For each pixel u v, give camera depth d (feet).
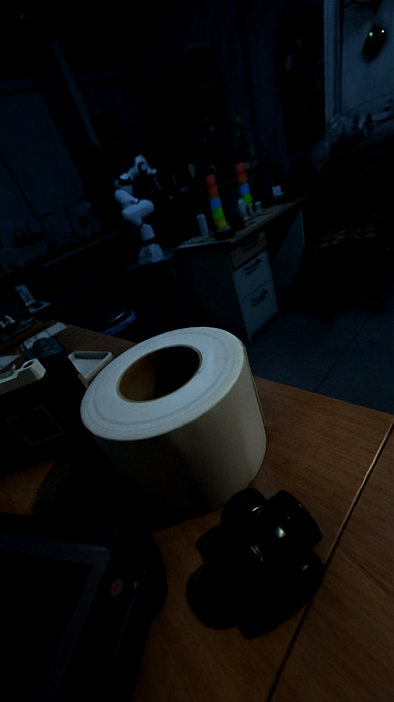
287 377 5.362
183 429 0.608
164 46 11.884
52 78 10.895
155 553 0.687
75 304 14.149
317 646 0.518
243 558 0.555
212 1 10.023
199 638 0.577
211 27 10.427
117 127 12.883
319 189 6.424
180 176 9.615
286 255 7.991
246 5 9.474
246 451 0.754
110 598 0.577
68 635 0.553
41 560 0.698
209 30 10.515
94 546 0.680
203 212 9.121
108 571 0.621
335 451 0.802
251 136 11.470
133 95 14.164
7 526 0.822
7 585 0.677
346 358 5.243
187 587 0.653
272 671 0.512
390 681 0.468
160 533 0.777
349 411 0.896
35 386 1.012
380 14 6.061
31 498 1.050
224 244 5.426
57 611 0.593
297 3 8.341
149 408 0.679
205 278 6.436
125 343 1.964
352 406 0.907
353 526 0.642
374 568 0.575
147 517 0.829
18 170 11.695
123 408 0.715
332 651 0.508
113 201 12.699
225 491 0.754
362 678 0.478
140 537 0.649
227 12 9.897
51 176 12.492
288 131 10.516
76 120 11.292
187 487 0.709
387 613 0.523
